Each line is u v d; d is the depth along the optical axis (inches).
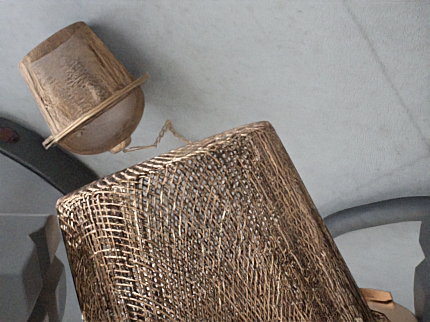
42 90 11.65
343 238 12.43
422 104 9.44
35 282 3.55
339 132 10.56
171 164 3.32
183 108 11.85
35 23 12.03
